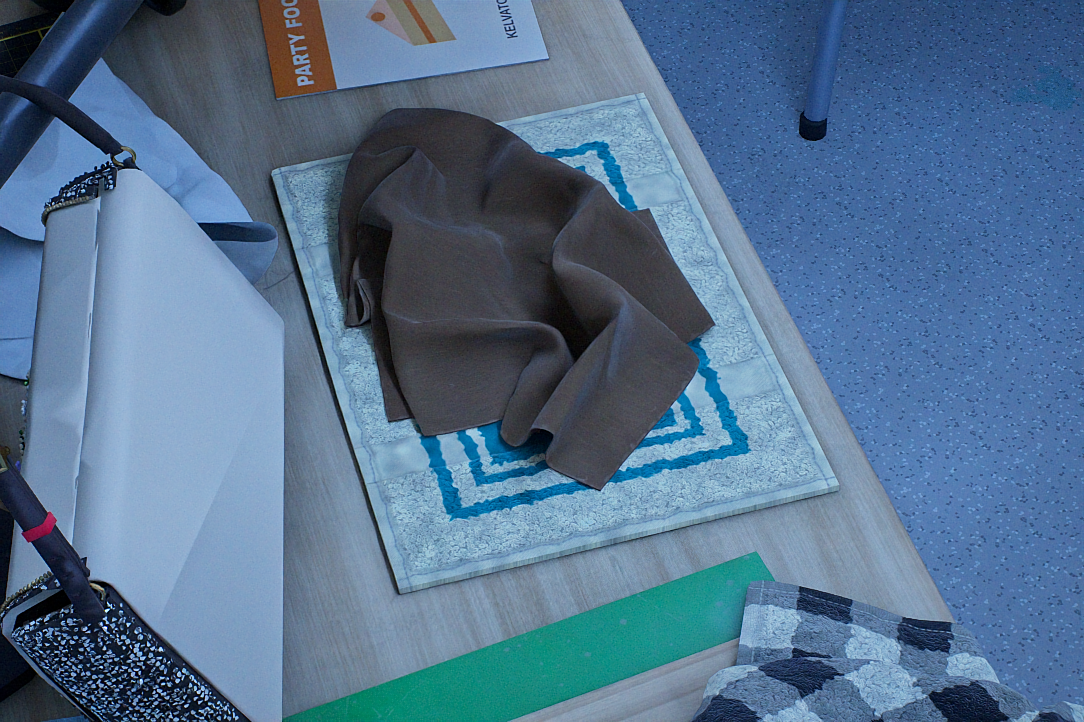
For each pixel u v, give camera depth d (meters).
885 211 2.492
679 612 1.060
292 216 1.256
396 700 1.032
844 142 2.567
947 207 2.493
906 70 2.645
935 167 2.535
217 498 1.036
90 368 1.015
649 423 1.148
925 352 2.353
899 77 2.637
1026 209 2.487
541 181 1.230
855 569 1.091
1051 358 2.342
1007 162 2.537
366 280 1.203
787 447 1.137
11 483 0.896
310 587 1.093
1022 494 2.226
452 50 1.351
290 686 1.056
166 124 1.284
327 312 1.207
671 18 2.719
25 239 1.245
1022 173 2.525
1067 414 2.292
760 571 1.074
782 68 2.653
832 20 2.486
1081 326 2.370
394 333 1.170
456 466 1.135
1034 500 2.220
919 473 2.247
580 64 1.341
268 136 1.307
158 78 1.344
